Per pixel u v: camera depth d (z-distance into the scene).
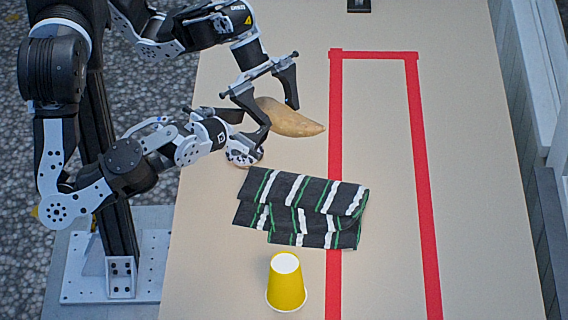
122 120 3.056
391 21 2.263
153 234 2.088
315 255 1.761
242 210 1.835
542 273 2.169
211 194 1.873
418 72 2.129
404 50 2.185
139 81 3.192
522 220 1.815
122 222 1.881
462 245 1.773
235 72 2.135
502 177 1.896
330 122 2.015
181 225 1.817
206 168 1.924
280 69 1.660
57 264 2.043
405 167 1.919
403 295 1.694
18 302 2.546
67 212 1.444
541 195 2.000
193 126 1.505
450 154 1.944
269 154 1.950
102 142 1.729
